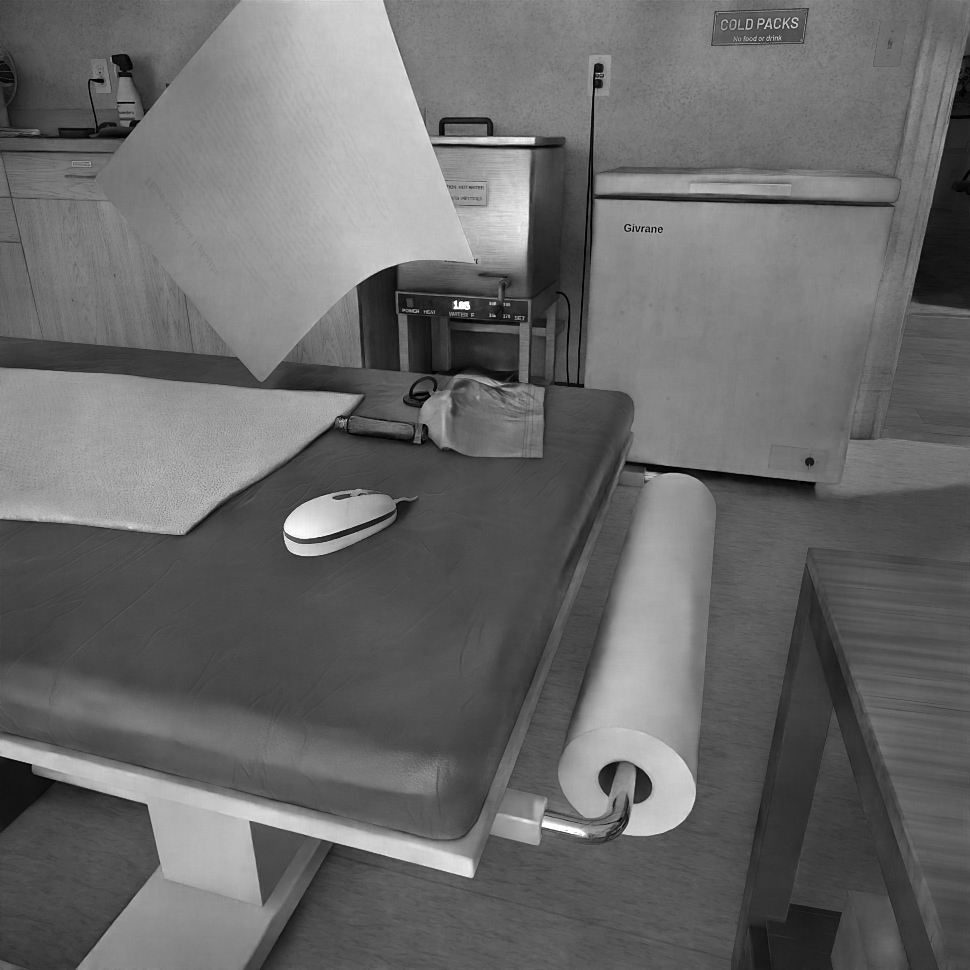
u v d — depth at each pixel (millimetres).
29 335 2728
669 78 2413
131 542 648
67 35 2909
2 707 497
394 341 2623
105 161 2390
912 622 609
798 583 1788
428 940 991
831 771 1259
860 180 1895
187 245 543
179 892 967
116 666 497
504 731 477
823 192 1925
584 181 2595
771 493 2238
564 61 2476
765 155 2419
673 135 2469
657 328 2167
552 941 991
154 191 506
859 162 2356
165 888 972
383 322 2520
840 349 2055
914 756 477
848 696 560
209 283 572
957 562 695
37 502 705
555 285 2536
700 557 781
